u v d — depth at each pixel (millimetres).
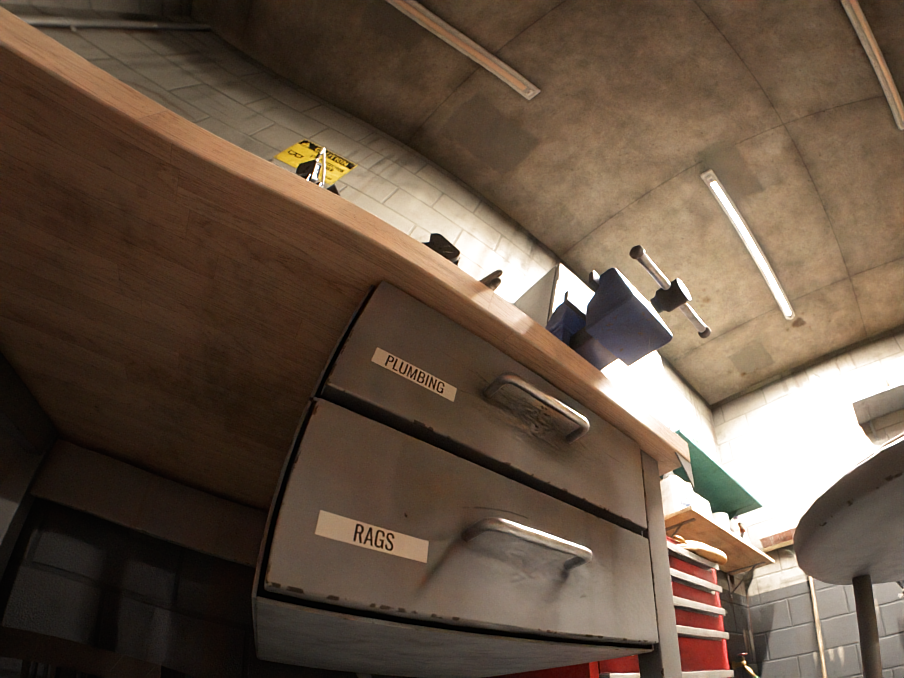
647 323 504
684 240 1916
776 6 463
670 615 568
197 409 265
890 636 2254
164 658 298
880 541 301
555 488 425
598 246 1890
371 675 739
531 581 358
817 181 1514
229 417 317
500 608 320
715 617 1349
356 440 234
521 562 354
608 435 538
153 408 197
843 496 249
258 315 219
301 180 131
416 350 292
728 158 1408
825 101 1001
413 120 806
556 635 379
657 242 1915
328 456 212
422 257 273
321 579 196
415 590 257
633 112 1113
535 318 1288
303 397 359
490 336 374
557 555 397
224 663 435
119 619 203
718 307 2434
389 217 916
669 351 2796
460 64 597
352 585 215
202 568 424
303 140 431
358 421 237
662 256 2013
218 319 183
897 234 1792
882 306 2401
